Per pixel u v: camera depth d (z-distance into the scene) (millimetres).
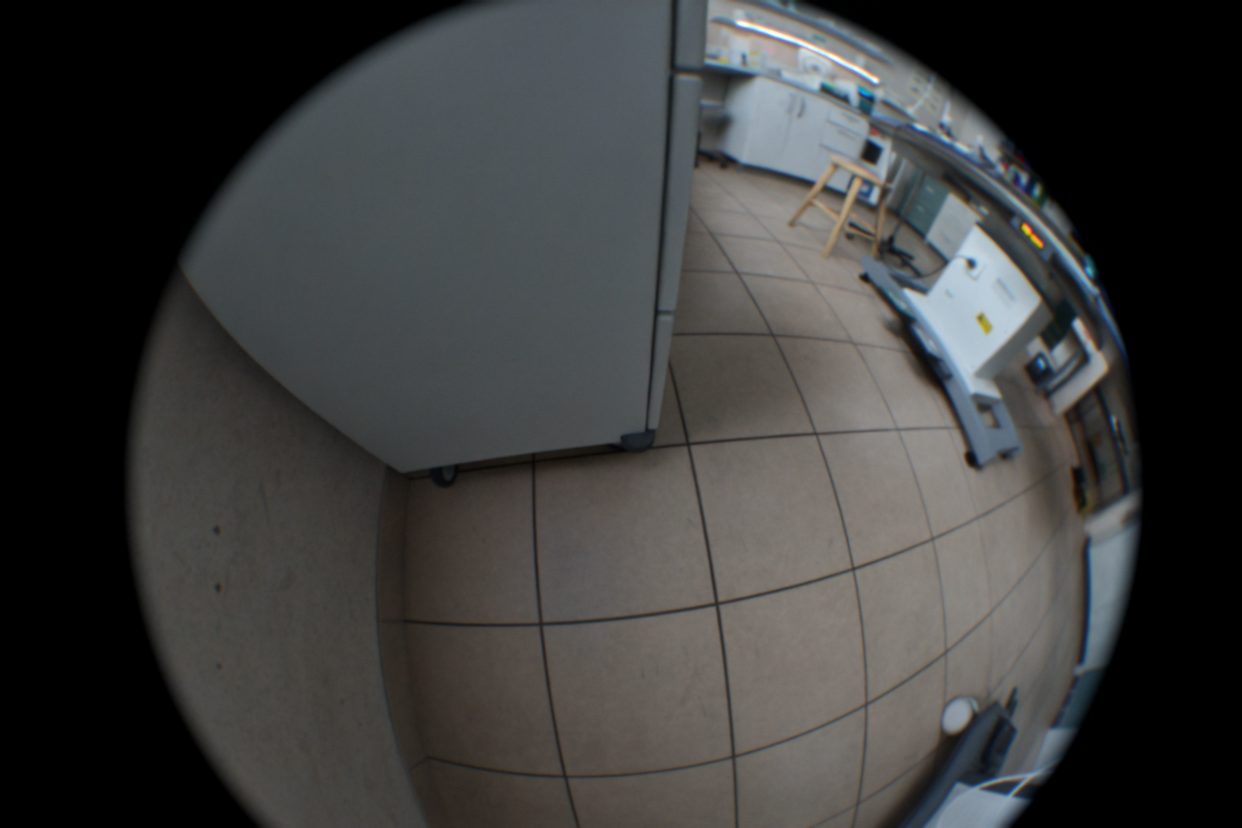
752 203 1097
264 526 196
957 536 516
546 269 192
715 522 541
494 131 83
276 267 82
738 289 776
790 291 791
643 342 283
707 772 380
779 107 756
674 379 650
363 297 159
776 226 993
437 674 434
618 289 221
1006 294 300
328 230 90
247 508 168
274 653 158
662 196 155
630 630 478
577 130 95
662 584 504
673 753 397
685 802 355
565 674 449
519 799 349
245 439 166
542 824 327
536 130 90
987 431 510
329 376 217
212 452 109
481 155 96
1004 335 373
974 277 398
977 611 438
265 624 160
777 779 362
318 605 269
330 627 280
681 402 627
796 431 608
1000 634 395
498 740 397
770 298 769
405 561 507
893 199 1472
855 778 335
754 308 746
